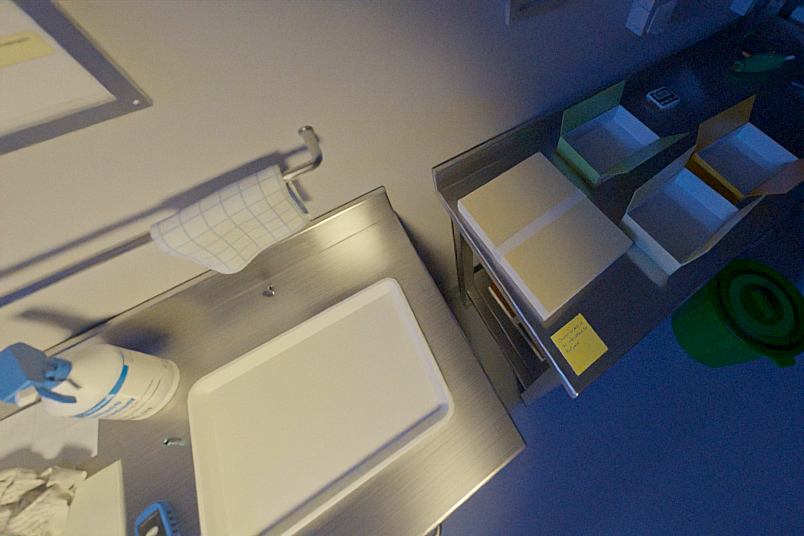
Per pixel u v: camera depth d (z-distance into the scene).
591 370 0.668
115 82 0.386
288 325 0.700
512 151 0.956
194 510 0.544
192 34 0.406
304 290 0.740
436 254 1.201
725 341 1.254
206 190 0.551
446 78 0.676
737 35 1.317
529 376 1.229
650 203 0.882
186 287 0.641
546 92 0.903
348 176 0.707
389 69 0.589
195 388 0.616
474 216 0.807
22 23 0.325
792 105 1.105
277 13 0.440
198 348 0.673
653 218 0.857
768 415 1.379
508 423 0.617
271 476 0.567
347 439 0.597
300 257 0.761
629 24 0.882
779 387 1.435
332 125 0.601
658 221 0.853
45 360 0.473
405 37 0.565
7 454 0.577
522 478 1.253
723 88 1.143
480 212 0.813
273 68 0.483
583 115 0.934
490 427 0.614
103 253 0.444
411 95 0.655
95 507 0.541
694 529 1.188
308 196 0.682
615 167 0.858
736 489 1.250
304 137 0.563
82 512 0.537
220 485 0.559
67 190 0.443
